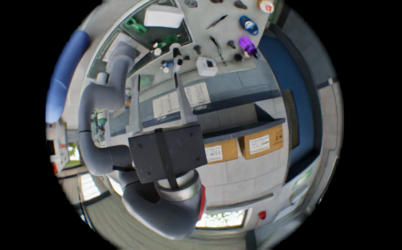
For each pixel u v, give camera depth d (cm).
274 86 42.7
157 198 11.4
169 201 7.8
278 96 42.0
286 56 44.4
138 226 52.6
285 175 35.1
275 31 37.4
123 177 15.3
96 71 20.3
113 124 87.8
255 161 45.9
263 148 30.4
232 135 32.8
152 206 6.7
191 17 16.3
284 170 36.7
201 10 13.0
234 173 49.4
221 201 50.0
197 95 56.8
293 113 84.1
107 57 17.9
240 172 48.3
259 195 41.0
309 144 34.9
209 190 53.2
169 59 39.9
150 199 10.1
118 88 19.6
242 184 46.9
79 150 251.1
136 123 10.0
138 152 8.2
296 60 36.0
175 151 10.2
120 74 19.8
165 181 8.8
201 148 11.7
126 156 18.7
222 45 34.0
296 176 29.0
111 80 17.7
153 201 10.2
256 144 31.6
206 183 54.1
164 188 8.7
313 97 28.7
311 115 35.4
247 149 33.0
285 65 47.2
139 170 7.8
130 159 19.9
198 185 10.1
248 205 38.5
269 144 29.6
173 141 10.3
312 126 34.2
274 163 41.0
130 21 9.5
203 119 56.1
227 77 52.5
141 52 26.8
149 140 9.1
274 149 28.5
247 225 35.7
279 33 33.5
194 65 50.6
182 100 13.5
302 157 38.2
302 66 30.5
